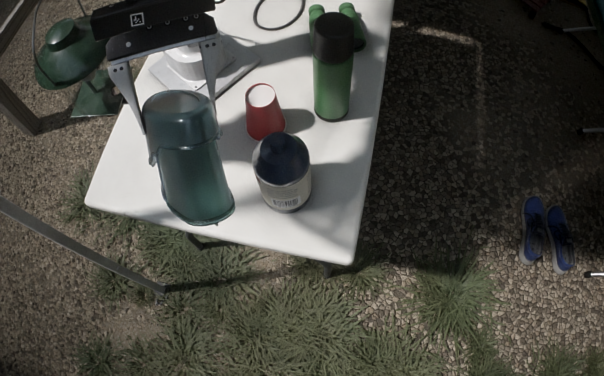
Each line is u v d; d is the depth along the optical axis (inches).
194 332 56.21
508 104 69.78
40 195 65.12
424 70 72.83
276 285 58.73
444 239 60.80
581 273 57.63
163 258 59.51
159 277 59.38
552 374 51.71
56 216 63.48
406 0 80.32
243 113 35.31
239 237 31.22
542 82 71.89
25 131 68.62
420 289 57.42
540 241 57.68
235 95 36.06
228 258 59.66
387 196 63.66
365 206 63.13
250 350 54.70
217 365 53.61
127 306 57.63
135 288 58.11
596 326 54.03
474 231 61.10
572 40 76.77
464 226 61.49
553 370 51.94
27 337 55.15
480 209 62.40
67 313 57.10
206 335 55.23
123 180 33.22
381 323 56.45
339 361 53.53
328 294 57.29
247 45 38.33
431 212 62.50
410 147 66.77
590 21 78.75
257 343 55.21
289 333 55.22
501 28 77.21
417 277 58.29
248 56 37.02
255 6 40.50
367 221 62.23
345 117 34.91
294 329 56.21
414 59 73.84
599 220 60.90
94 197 32.69
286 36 38.63
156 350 55.10
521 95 70.54
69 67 19.22
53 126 70.57
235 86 36.45
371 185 64.40
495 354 52.72
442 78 72.12
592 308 55.25
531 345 53.91
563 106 69.71
